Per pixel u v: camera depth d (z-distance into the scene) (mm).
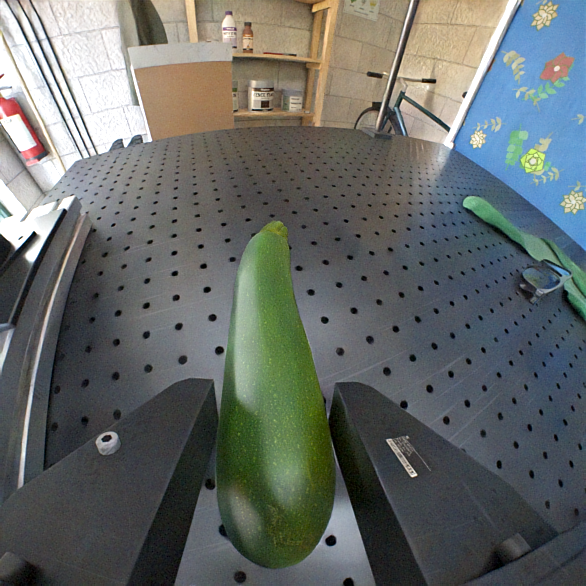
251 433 70
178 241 191
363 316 162
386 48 1183
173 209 223
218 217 215
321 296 169
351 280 181
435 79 1030
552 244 273
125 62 814
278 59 1130
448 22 807
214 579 65
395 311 168
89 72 791
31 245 116
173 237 199
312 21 963
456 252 225
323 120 1622
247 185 256
